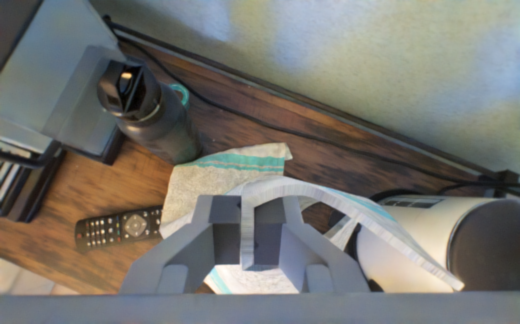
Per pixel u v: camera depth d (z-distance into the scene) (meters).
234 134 0.490
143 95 0.270
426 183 0.483
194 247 0.080
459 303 0.054
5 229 0.453
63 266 0.445
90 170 0.473
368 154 0.482
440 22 0.287
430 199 0.338
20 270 1.014
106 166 0.475
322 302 0.054
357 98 0.483
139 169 0.475
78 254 0.449
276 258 0.093
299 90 0.536
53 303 0.052
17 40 0.252
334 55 0.401
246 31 0.428
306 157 0.486
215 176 0.446
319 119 0.498
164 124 0.312
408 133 0.526
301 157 0.485
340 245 0.224
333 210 0.431
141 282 0.065
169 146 0.356
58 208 0.461
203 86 0.504
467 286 0.244
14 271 0.986
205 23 0.450
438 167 0.488
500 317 0.051
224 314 0.050
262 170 0.473
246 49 0.475
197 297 0.054
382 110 0.487
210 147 0.485
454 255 0.250
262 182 0.100
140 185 0.471
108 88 0.245
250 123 0.494
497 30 0.271
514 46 0.280
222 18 0.421
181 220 0.302
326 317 0.050
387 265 0.349
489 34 0.278
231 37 0.459
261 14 0.380
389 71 0.387
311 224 0.466
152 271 0.067
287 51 0.436
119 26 0.472
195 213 0.089
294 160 0.484
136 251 0.452
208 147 0.485
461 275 0.246
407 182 0.482
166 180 0.473
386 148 0.492
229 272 0.135
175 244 0.076
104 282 0.443
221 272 0.148
